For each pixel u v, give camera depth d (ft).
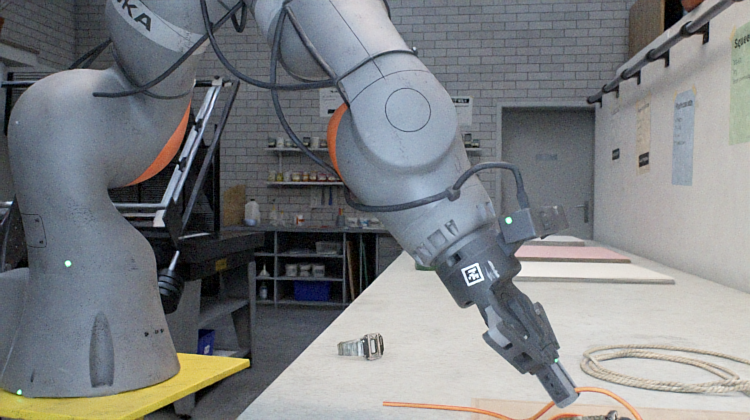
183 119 3.433
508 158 24.842
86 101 3.143
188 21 2.944
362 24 2.307
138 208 10.940
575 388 2.194
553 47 23.596
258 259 24.935
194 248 11.416
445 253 2.279
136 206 10.935
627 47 23.312
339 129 2.340
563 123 24.591
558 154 24.633
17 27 22.380
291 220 24.802
